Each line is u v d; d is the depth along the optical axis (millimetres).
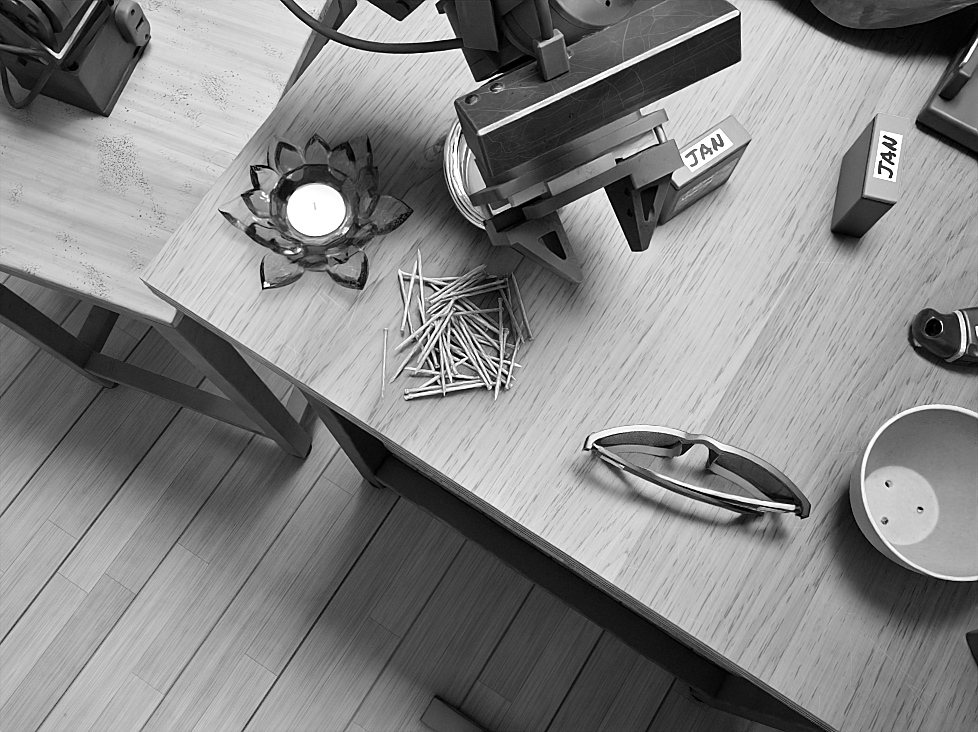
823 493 593
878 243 641
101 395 1522
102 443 1500
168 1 912
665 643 1267
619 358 615
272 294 623
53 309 1561
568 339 618
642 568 578
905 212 648
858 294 630
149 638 1419
